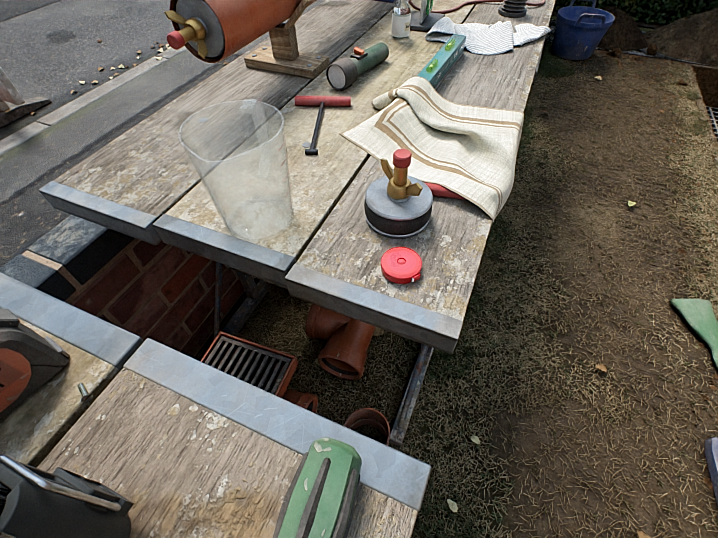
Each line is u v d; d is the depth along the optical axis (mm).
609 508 854
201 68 2377
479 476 900
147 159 623
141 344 278
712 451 897
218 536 198
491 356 1096
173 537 198
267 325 1174
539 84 2181
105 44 2658
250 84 794
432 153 621
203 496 210
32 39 2746
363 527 200
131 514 205
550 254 1349
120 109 2053
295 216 531
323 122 692
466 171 576
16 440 230
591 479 892
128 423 236
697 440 943
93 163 618
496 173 586
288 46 798
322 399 1018
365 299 438
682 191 1554
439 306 432
